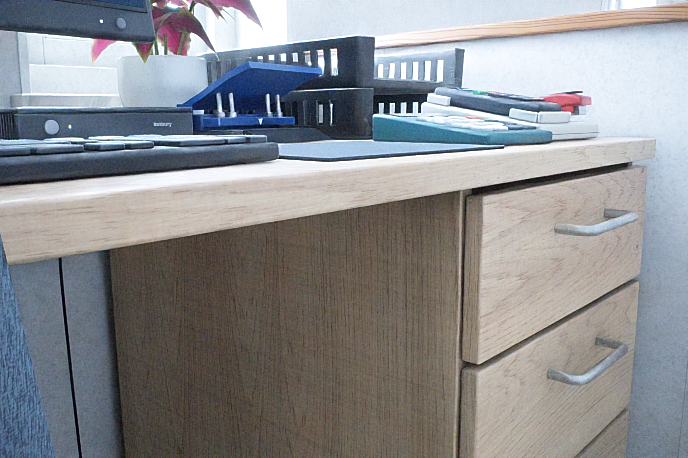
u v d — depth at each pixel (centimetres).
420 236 56.9
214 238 77.6
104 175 35.2
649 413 91.6
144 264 89.5
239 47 132.9
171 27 89.6
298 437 71.9
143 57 76.7
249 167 39.7
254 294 73.8
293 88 83.5
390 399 61.8
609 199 73.4
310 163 42.5
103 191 27.8
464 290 54.8
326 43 84.0
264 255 71.7
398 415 61.4
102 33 65.8
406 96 107.0
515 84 98.9
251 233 72.7
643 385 91.7
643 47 85.7
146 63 83.8
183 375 86.5
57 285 95.9
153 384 92.3
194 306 82.5
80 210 26.9
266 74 73.8
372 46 82.2
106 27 66.1
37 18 60.1
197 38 130.1
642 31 85.5
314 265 66.5
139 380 95.0
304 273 67.7
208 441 84.6
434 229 55.8
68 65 111.3
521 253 58.4
